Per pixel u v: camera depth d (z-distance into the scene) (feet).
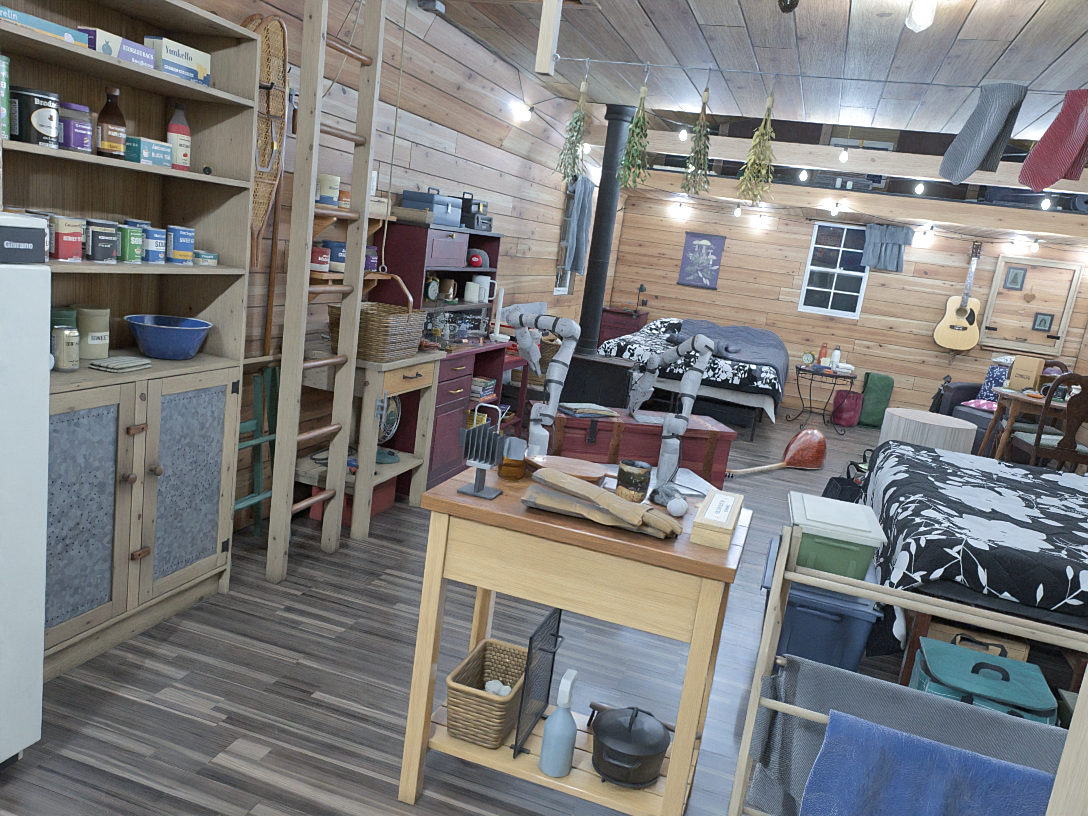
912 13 9.923
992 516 10.793
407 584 10.911
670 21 11.560
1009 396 20.499
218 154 9.063
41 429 6.005
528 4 11.519
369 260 13.203
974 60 11.556
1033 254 26.323
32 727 6.465
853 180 25.988
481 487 6.461
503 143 18.179
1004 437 20.561
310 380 12.051
